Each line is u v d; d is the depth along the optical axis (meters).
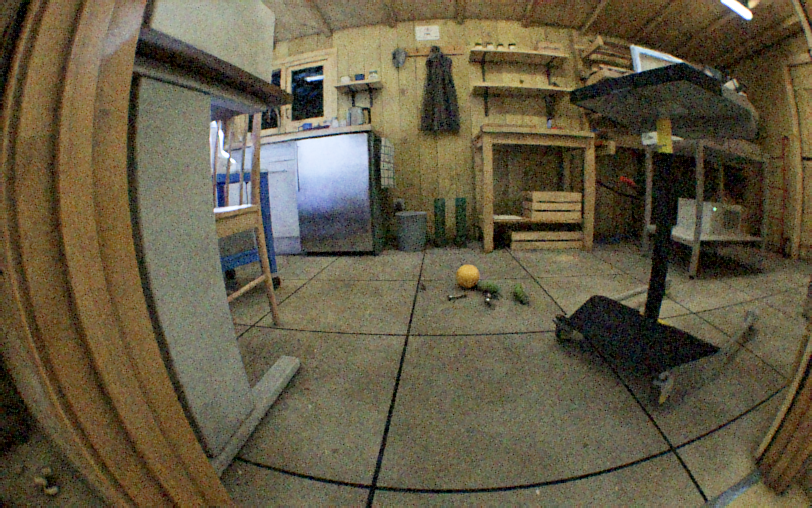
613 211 2.446
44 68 0.073
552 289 1.343
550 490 0.379
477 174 2.469
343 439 0.551
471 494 0.404
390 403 0.671
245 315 1.178
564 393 0.636
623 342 0.628
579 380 0.673
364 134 1.987
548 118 2.198
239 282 1.633
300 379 0.762
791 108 0.897
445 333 1.012
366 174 2.041
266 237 1.444
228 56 0.448
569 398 0.614
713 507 0.182
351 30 2.372
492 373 0.764
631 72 1.915
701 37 1.433
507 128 1.914
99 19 0.101
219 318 0.500
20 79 0.058
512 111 2.388
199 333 0.440
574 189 2.458
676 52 1.886
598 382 0.647
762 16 0.648
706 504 0.199
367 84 2.335
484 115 2.425
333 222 2.133
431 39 2.324
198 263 0.452
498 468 0.454
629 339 0.622
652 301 0.692
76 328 0.127
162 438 0.180
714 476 0.242
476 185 2.489
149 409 0.176
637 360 0.559
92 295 0.139
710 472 0.257
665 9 1.365
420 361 0.850
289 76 2.546
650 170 1.635
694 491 0.242
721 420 0.358
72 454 0.176
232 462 0.449
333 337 1.008
